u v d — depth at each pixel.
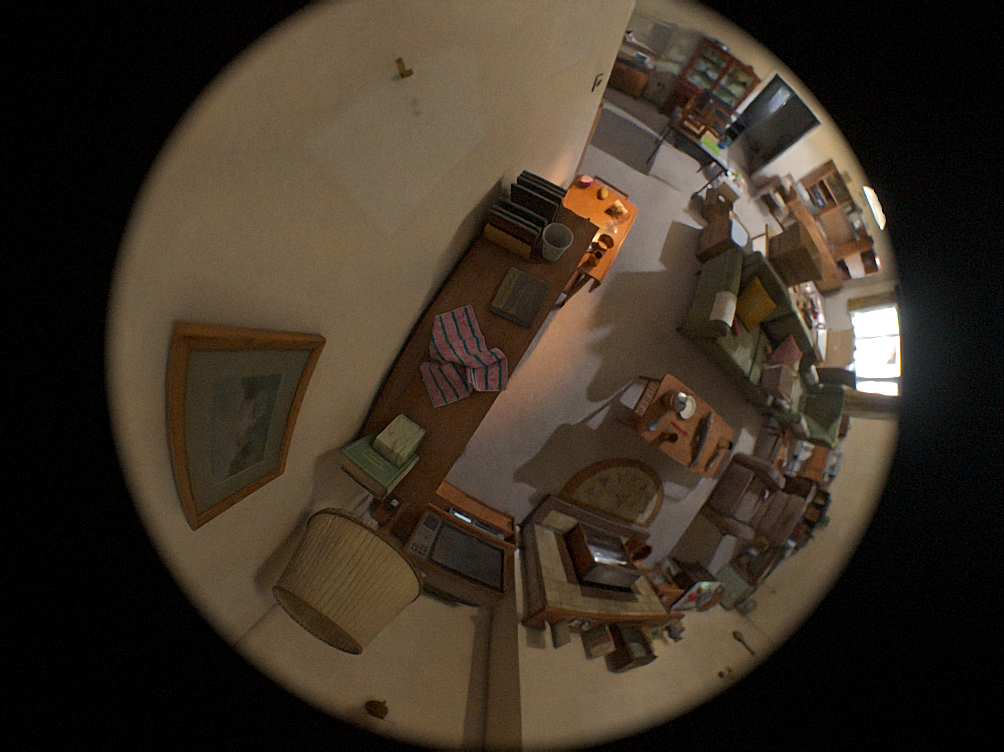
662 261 1.849
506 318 0.664
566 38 0.208
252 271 0.151
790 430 1.395
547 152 0.693
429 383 0.642
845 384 0.763
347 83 0.096
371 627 0.246
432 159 0.306
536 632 0.696
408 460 0.593
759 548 1.443
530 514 1.772
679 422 1.371
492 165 0.476
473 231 0.649
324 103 0.097
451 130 0.283
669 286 1.841
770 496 1.240
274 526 0.316
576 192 1.153
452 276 0.668
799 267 0.865
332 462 0.560
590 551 1.333
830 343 1.004
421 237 0.443
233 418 0.167
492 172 0.501
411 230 0.398
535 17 0.123
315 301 0.277
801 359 1.419
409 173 0.288
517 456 1.793
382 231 0.329
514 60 0.216
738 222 1.349
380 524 1.290
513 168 0.578
